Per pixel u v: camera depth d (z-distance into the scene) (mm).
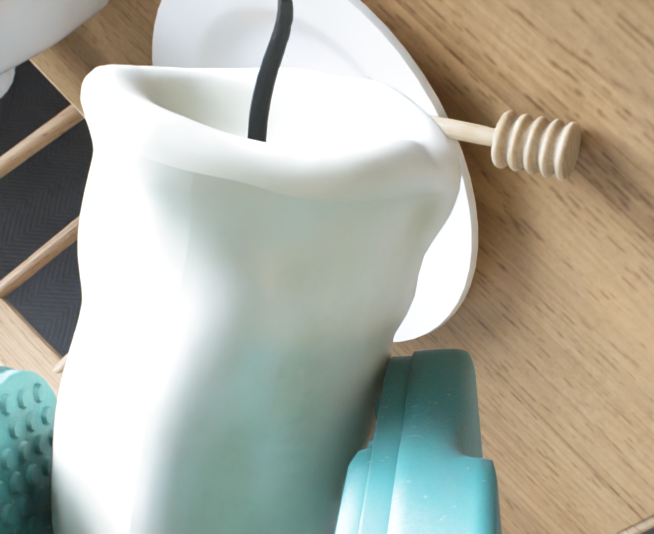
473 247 382
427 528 100
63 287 1141
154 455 117
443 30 357
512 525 503
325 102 130
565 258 376
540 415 439
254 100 120
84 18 472
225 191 102
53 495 138
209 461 117
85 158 1235
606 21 309
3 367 144
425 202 115
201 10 425
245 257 106
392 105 128
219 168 101
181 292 109
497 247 399
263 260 107
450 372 124
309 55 405
